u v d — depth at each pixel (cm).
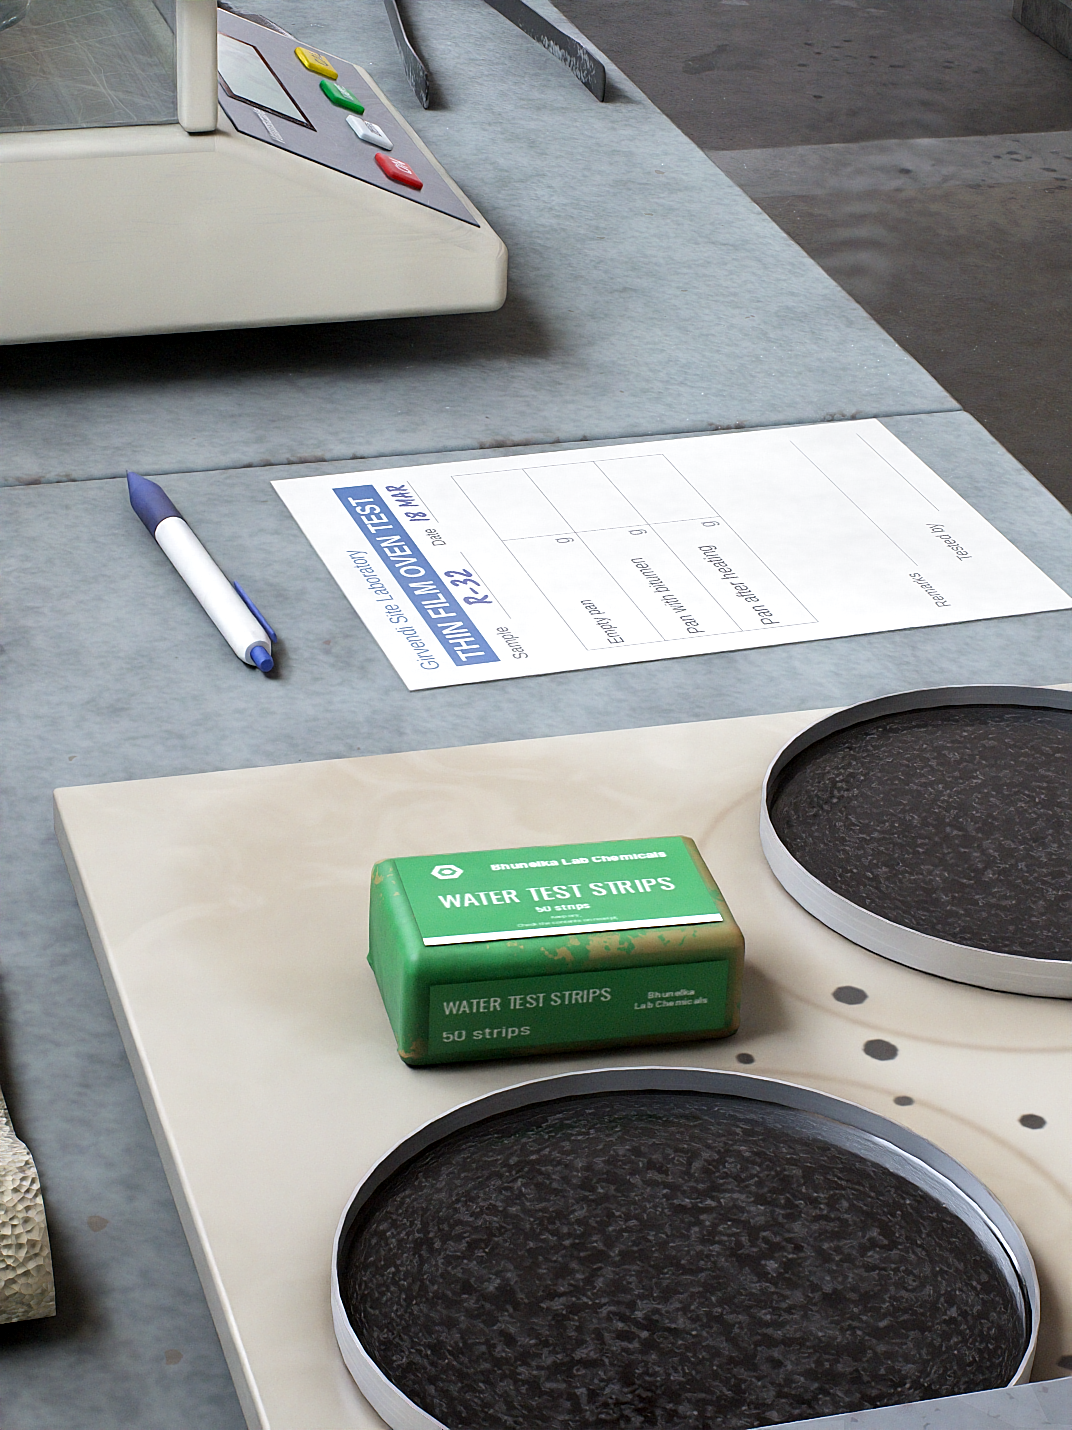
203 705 92.6
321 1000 77.2
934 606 99.8
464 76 145.0
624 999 74.8
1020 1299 67.6
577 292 122.2
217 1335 68.4
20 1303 67.1
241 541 102.2
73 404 111.1
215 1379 67.1
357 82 126.0
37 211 107.3
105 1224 71.5
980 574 101.9
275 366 114.8
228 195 108.9
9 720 91.4
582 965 74.2
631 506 105.4
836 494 106.8
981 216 388.6
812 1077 75.2
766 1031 76.8
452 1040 74.3
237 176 108.6
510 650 96.2
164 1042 75.4
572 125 139.5
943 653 97.2
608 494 106.1
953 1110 74.2
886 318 358.2
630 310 120.8
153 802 85.1
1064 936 80.1
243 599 97.2
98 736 90.8
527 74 145.6
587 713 93.1
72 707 92.2
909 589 100.8
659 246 126.9
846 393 114.6
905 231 383.0
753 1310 66.9
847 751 87.9
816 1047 76.3
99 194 107.6
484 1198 69.9
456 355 116.3
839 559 102.5
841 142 410.9
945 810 85.3
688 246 127.0
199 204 108.7
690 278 123.9
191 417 110.6
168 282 109.7
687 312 120.8
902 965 79.5
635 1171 70.9
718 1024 75.6
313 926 80.1
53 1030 78.0
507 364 115.7
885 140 412.3
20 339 109.3
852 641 97.7
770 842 83.0
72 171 107.0
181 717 92.0
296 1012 76.7
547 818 85.1
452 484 106.3
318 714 92.4
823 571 101.7
